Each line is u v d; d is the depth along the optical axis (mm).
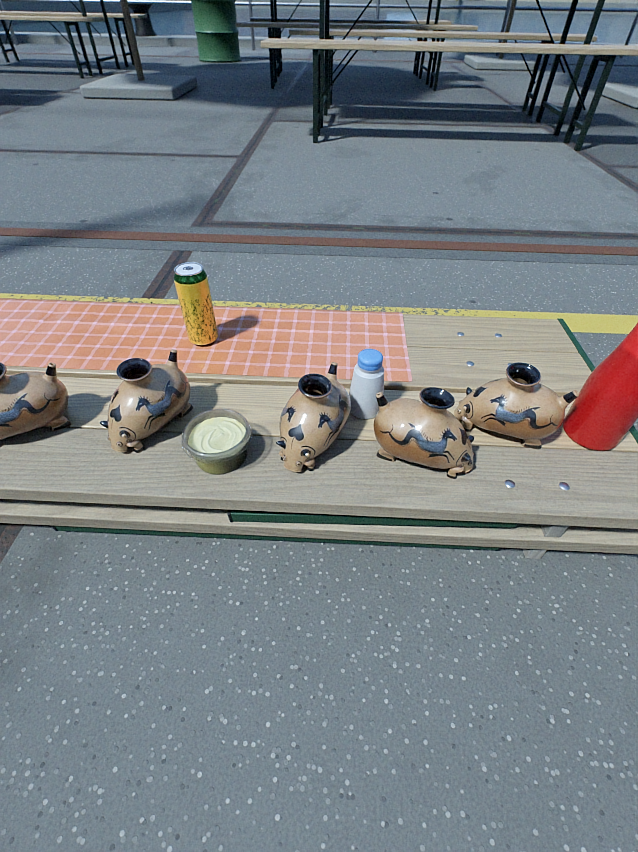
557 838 465
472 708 549
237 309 936
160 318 910
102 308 932
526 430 622
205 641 602
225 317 915
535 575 677
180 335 868
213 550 701
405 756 513
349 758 511
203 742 521
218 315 919
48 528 726
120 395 616
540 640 608
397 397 743
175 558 690
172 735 525
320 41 2363
